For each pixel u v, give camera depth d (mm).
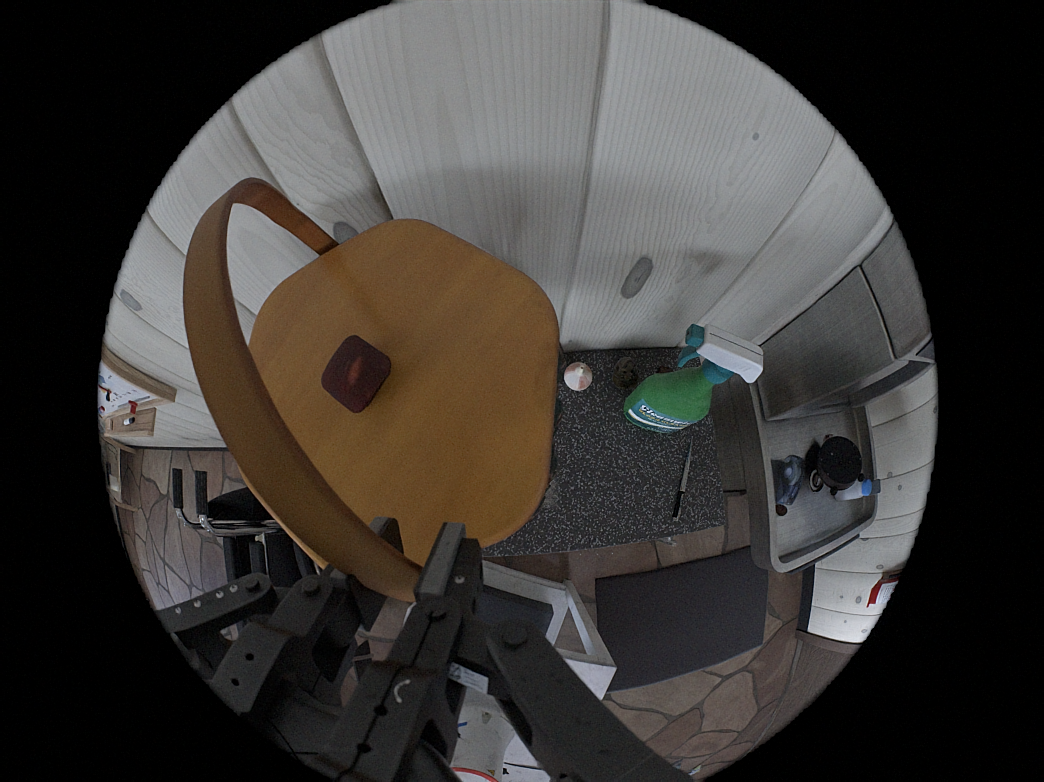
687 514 481
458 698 57
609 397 537
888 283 205
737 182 207
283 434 59
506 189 235
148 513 1302
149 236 139
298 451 61
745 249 295
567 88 146
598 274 356
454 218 262
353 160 184
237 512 618
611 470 506
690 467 501
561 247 310
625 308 432
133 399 466
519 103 158
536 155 203
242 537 692
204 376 52
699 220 263
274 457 59
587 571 1257
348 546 71
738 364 278
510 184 230
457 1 70
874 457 513
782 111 114
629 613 1191
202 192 146
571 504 494
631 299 409
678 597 1196
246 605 54
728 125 153
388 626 1201
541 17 90
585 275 358
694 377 351
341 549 71
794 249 278
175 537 1273
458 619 63
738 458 625
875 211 153
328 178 193
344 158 179
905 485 559
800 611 1093
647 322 472
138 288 194
